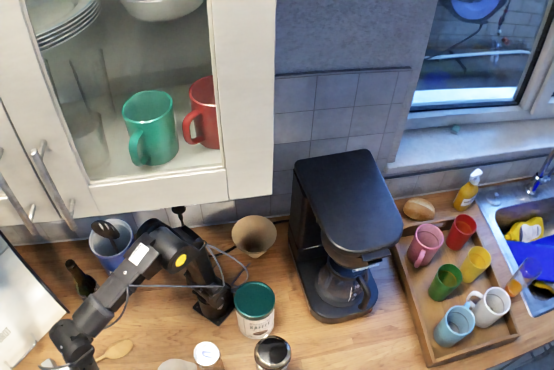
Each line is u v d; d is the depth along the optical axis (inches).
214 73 19.63
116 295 26.29
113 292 26.39
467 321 38.12
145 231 28.92
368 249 31.94
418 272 45.10
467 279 43.31
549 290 49.14
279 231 49.22
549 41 43.58
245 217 45.48
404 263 44.34
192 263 32.62
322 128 41.19
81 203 24.40
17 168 21.22
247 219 45.66
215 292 36.37
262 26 18.00
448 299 42.70
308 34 33.36
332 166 37.56
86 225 45.95
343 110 39.86
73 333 24.65
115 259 39.52
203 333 40.69
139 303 42.59
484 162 51.04
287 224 49.88
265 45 18.78
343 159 38.14
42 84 17.74
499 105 52.22
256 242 47.00
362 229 33.12
